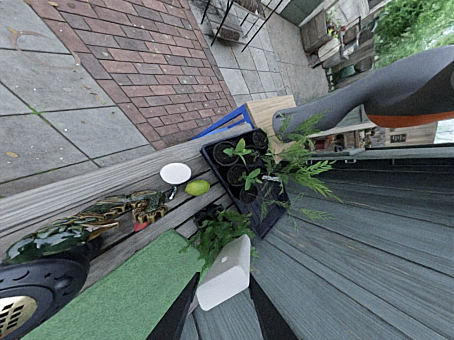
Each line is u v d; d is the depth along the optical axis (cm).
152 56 91.9
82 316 20.4
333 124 42.8
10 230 44.3
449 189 42.3
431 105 22.5
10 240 16.6
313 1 198.1
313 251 38.9
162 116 96.4
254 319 29.3
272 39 189.5
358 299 26.6
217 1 126.8
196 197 33.2
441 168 52.5
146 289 26.0
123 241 23.9
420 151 37.6
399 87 27.6
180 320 7.9
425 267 28.0
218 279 11.3
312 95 298.3
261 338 26.3
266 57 180.5
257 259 42.3
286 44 216.6
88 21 71.9
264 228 46.5
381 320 23.6
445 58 23.2
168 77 98.8
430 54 24.4
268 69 183.7
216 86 127.1
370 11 279.1
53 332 18.6
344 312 25.9
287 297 31.0
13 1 57.3
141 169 25.6
